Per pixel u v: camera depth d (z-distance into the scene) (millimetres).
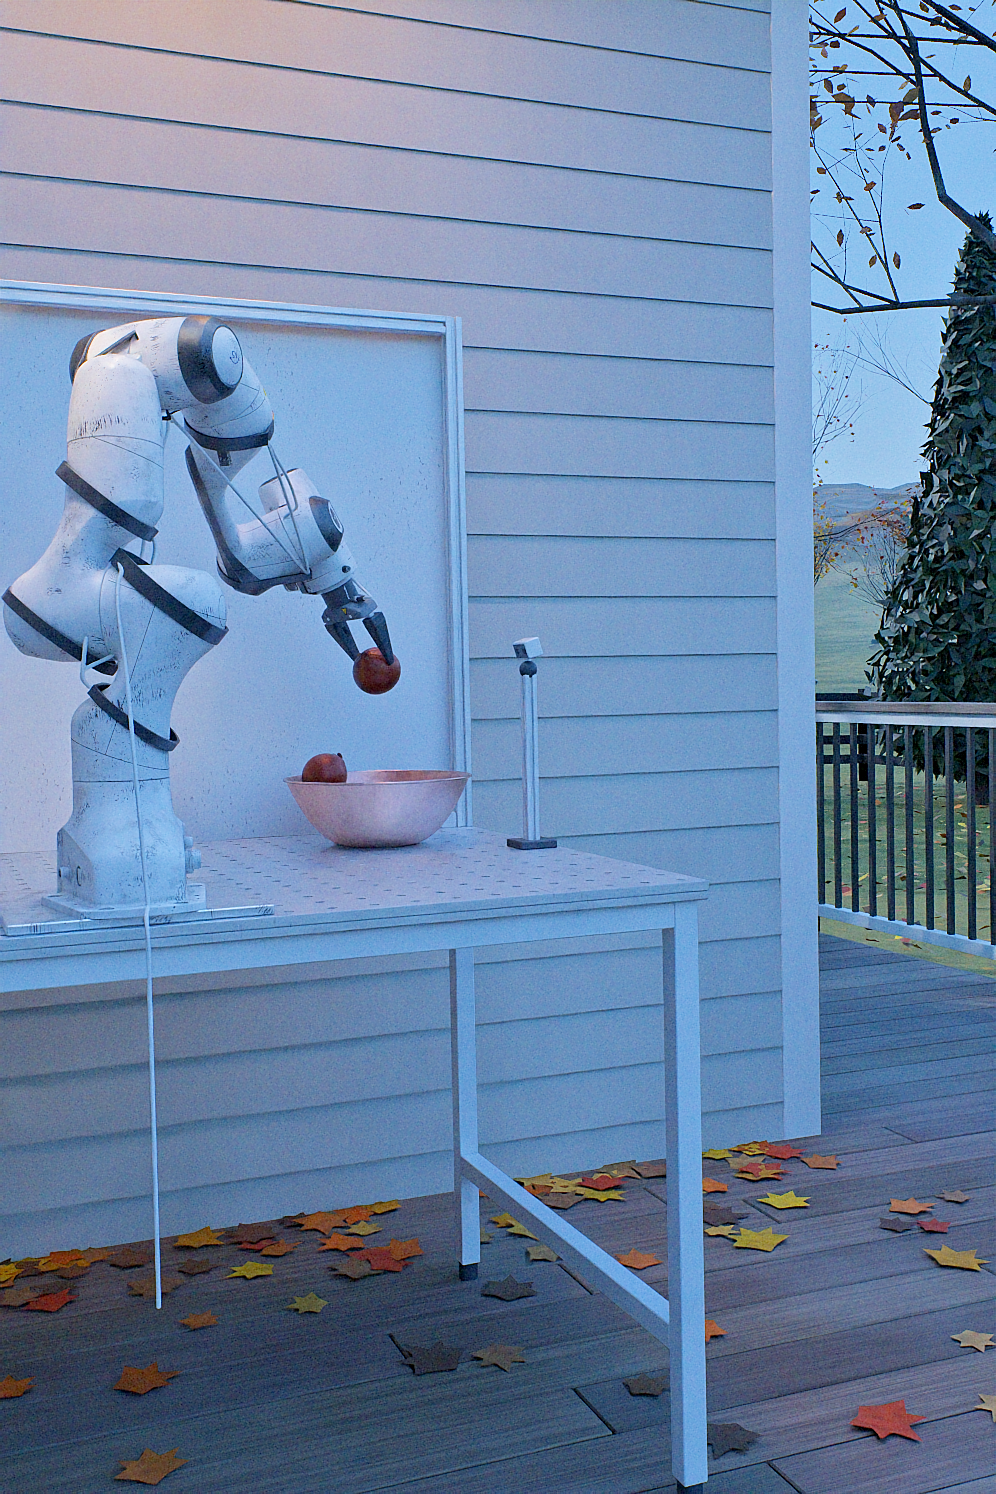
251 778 2488
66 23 2708
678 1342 1884
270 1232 2842
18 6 2678
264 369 2471
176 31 2781
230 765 2466
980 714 4944
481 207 3014
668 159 3166
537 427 3079
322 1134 2959
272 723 2499
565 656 3122
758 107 3242
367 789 2204
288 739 2508
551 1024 3138
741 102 3227
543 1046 3131
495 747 3067
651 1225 2853
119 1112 2809
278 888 1867
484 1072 3081
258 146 2847
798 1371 2250
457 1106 2598
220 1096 2879
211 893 1753
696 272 3201
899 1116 3514
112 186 2751
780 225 3270
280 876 1983
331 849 2290
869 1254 2692
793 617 3317
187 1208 2865
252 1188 2912
